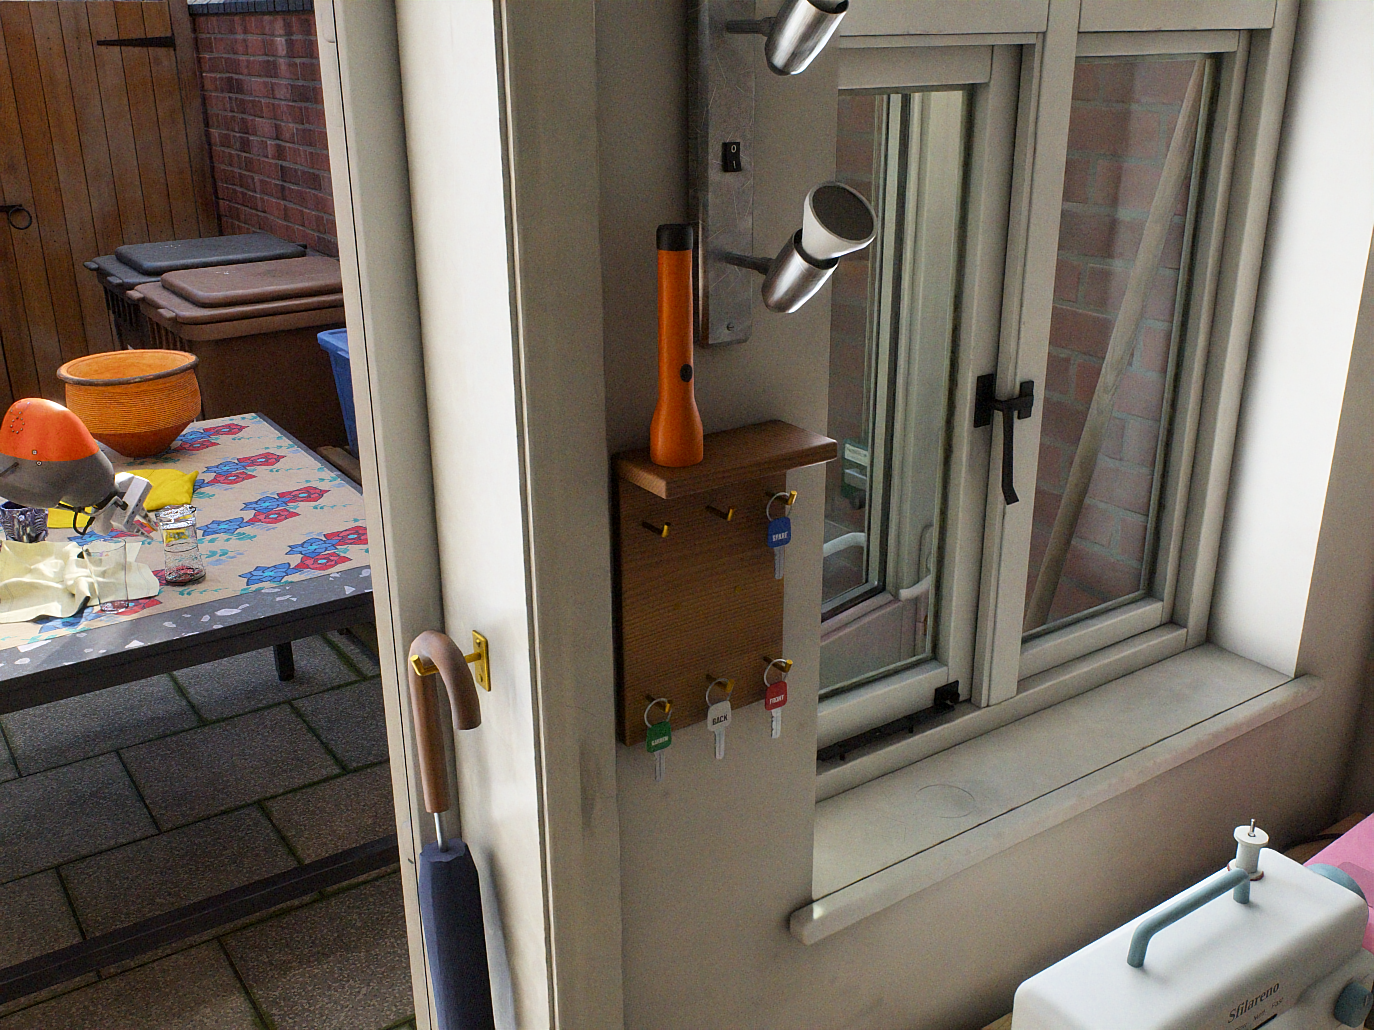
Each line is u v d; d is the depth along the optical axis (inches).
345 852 103.33
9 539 100.78
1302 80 58.34
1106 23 51.15
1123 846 60.38
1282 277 61.05
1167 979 42.98
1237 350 62.60
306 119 183.89
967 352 53.82
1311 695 64.17
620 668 39.88
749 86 35.79
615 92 34.51
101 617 91.96
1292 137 59.26
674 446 36.29
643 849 43.11
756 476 37.26
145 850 118.65
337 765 131.96
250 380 149.28
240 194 216.54
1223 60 58.28
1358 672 68.77
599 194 34.45
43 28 204.76
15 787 128.59
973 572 57.76
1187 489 65.30
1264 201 60.37
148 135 217.69
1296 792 68.74
